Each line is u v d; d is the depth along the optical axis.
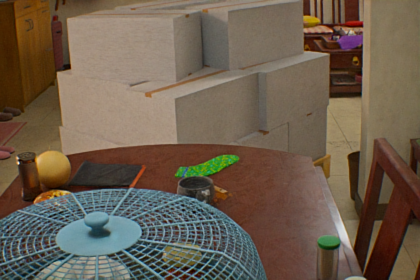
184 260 0.949
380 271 1.236
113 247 0.836
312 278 1.119
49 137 4.508
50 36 5.997
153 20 2.724
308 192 1.504
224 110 2.779
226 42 2.932
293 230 1.313
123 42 2.822
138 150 1.859
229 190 1.539
